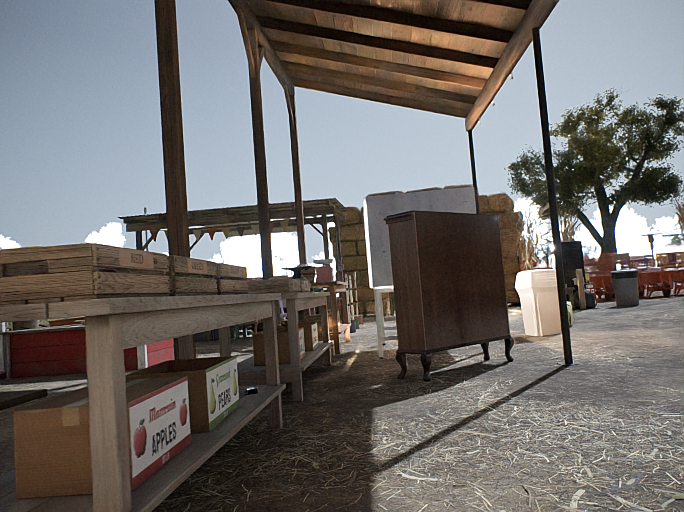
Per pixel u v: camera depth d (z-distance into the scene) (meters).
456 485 1.919
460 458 2.214
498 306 4.713
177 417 1.768
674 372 3.698
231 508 1.865
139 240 10.432
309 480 2.088
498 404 3.137
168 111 3.430
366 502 1.827
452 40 5.903
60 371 6.440
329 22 6.121
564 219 13.826
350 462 2.271
